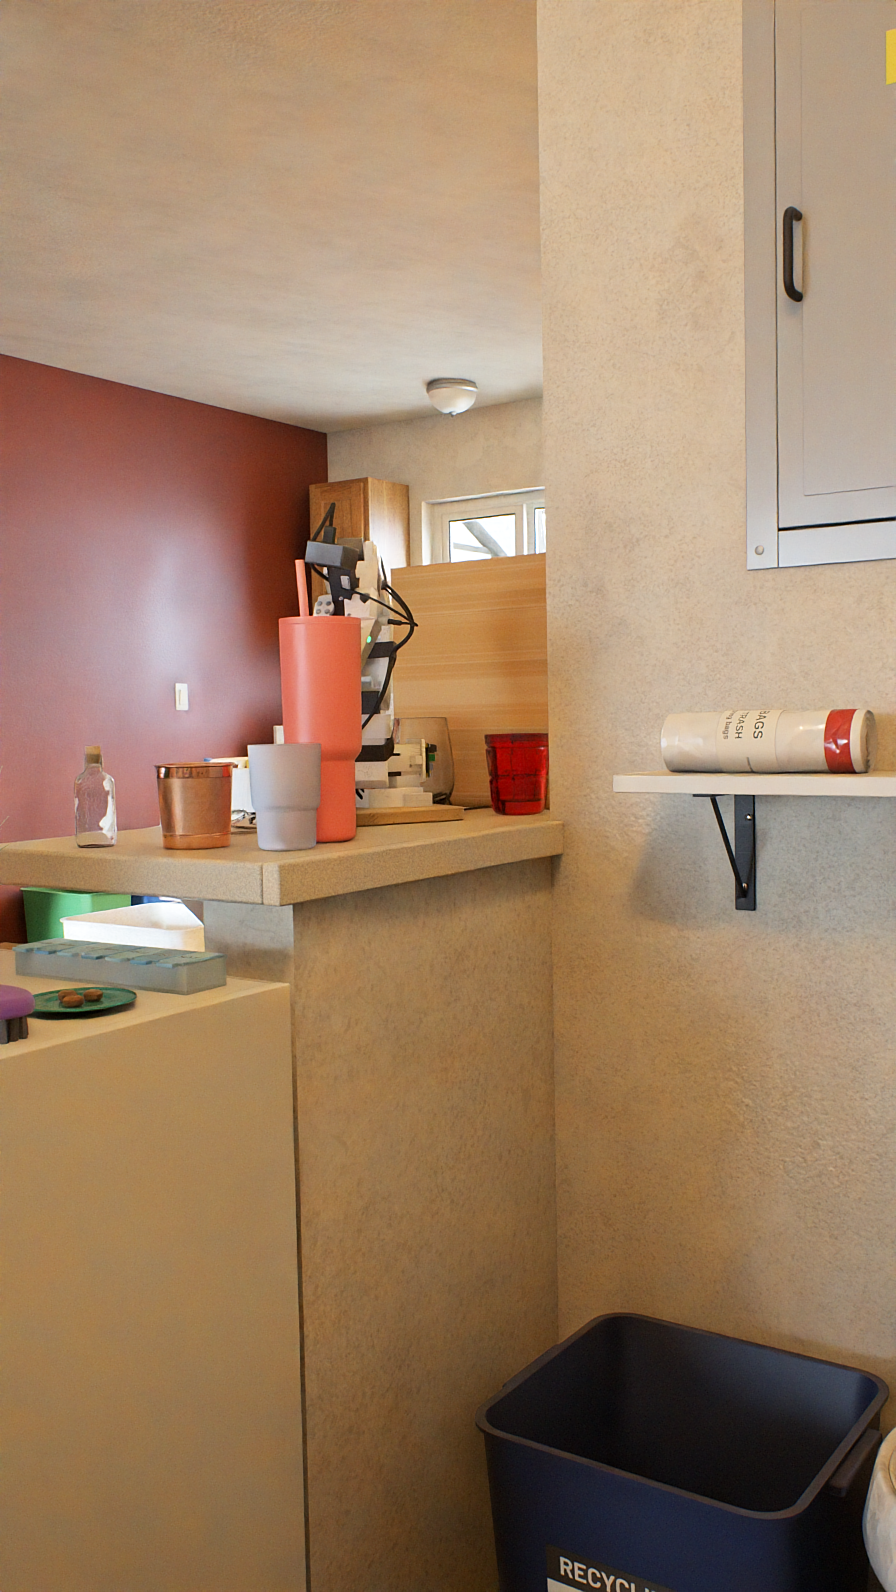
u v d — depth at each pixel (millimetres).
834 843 1431
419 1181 1413
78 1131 993
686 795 1521
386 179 3618
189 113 3201
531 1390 1400
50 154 3415
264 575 6470
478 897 1496
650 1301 1583
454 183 3655
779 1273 1493
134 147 3384
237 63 2962
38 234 3971
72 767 5549
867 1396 1381
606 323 1541
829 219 1385
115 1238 1024
